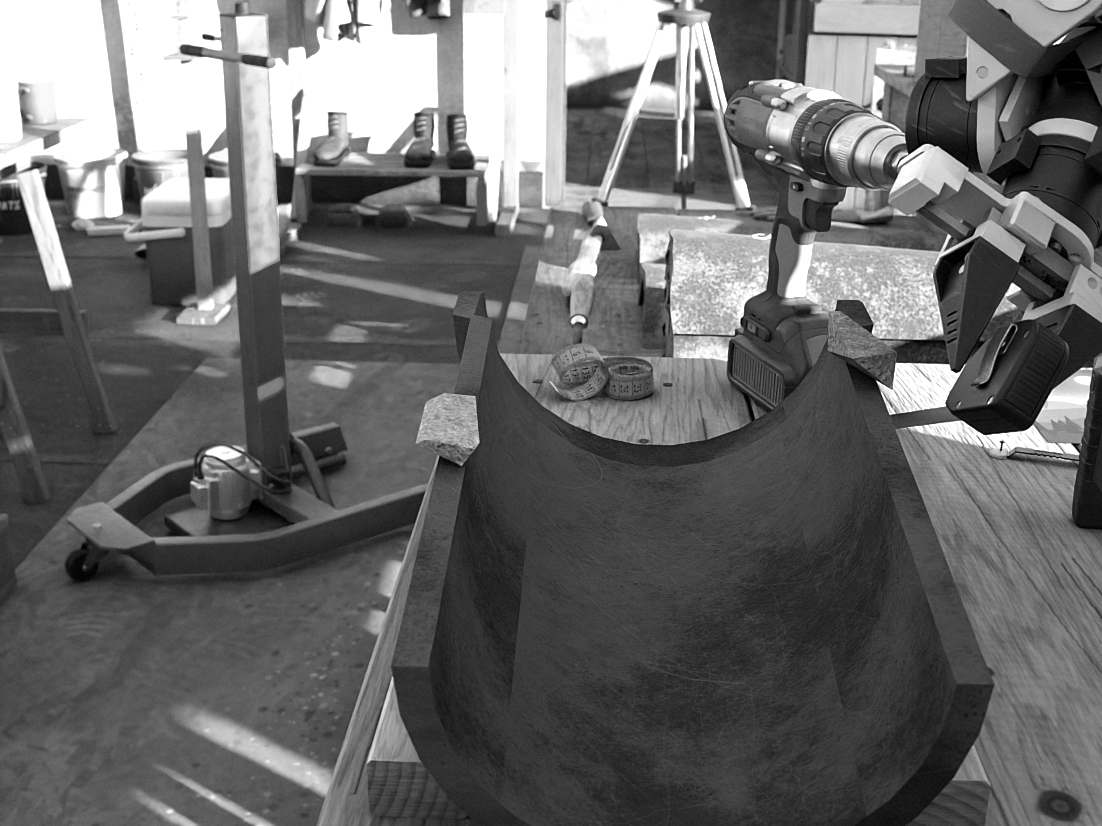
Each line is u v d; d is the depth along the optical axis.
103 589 2.550
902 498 0.605
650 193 6.158
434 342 4.036
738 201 3.847
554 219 2.244
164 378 3.715
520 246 5.190
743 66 8.634
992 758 0.600
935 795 0.493
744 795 0.546
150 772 2.012
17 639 2.371
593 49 8.648
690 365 1.116
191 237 4.322
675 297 1.299
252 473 2.755
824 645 0.608
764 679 0.614
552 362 1.040
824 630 0.618
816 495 0.725
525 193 5.863
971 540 0.810
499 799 0.505
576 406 1.022
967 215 0.706
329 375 3.724
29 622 2.429
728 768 0.564
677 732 0.591
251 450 2.771
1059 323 0.673
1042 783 0.583
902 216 2.295
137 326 4.177
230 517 2.746
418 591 0.530
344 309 4.367
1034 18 0.696
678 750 0.579
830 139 0.907
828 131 0.908
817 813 0.517
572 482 0.800
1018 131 0.738
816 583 0.655
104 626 2.418
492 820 0.507
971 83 0.727
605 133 7.801
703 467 0.843
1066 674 0.667
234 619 2.450
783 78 8.646
